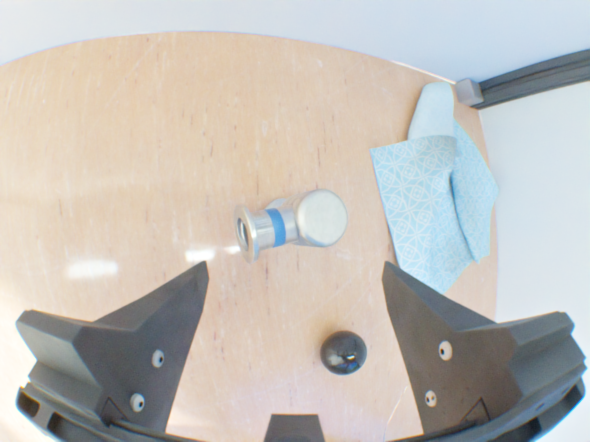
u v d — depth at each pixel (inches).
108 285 5.87
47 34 4.31
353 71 9.32
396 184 9.39
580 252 8.47
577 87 7.21
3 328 4.16
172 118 6.73
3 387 3.62
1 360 3.87
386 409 9.43
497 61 9.24
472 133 12.67
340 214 6.10
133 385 2.54
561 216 9.54
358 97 9.32
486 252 12.62
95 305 5.66
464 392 2.33
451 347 2.72
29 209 4.95
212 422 6.64
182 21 6.32
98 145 5.87
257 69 7.78
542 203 10.57
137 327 2.78
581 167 8.12
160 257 6.49
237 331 7.20
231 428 6.85
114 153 6.07
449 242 10.97
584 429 4.66
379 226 9.38
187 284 4.01
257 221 5.59
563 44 5.95
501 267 13.15
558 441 6.31
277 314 7.71
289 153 8.09
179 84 6.80
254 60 7.75
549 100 9.06
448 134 10.32
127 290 6.07
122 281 6.03
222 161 7.27
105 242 5.91
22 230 4.83
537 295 10.88
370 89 9.60
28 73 4.69
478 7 5.78
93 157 5.82
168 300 3.47
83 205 5.68
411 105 10.53
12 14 2.60
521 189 11.68
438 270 10.44
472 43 8.14
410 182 9.26
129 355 2.56
